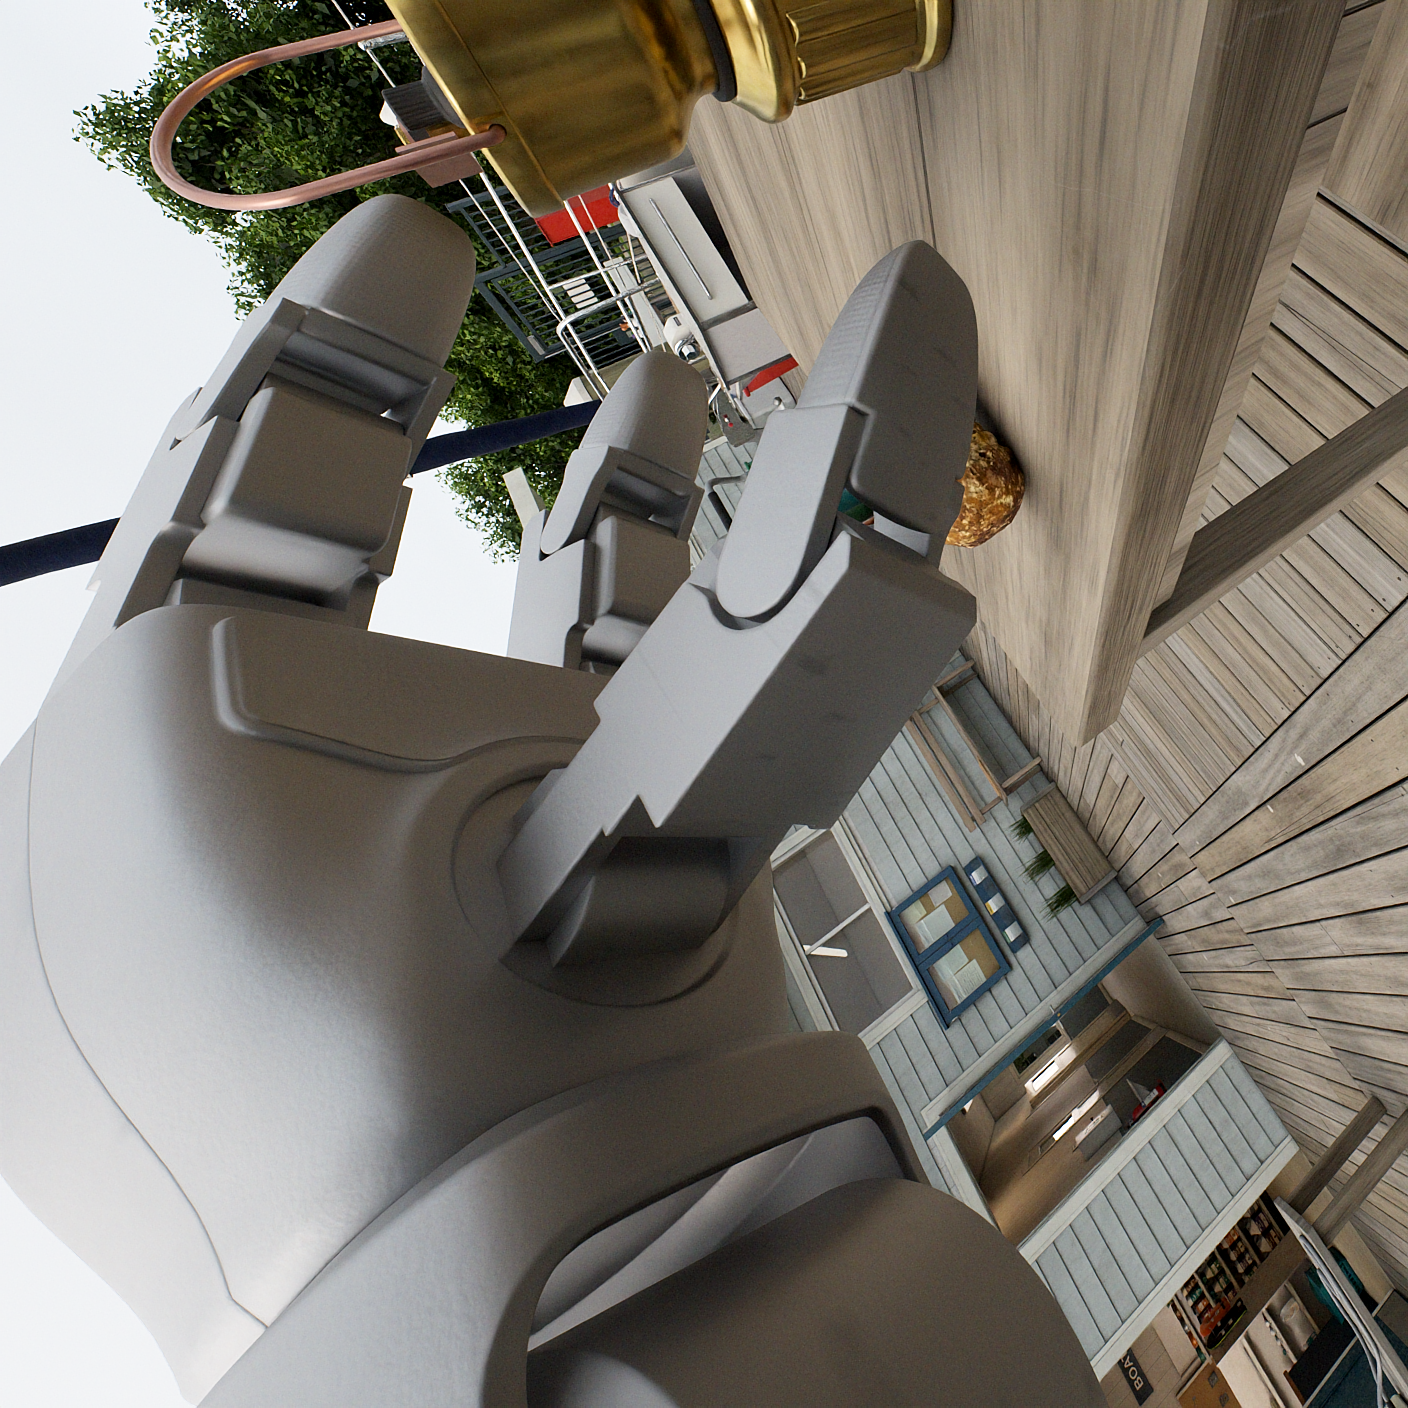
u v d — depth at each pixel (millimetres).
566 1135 62
